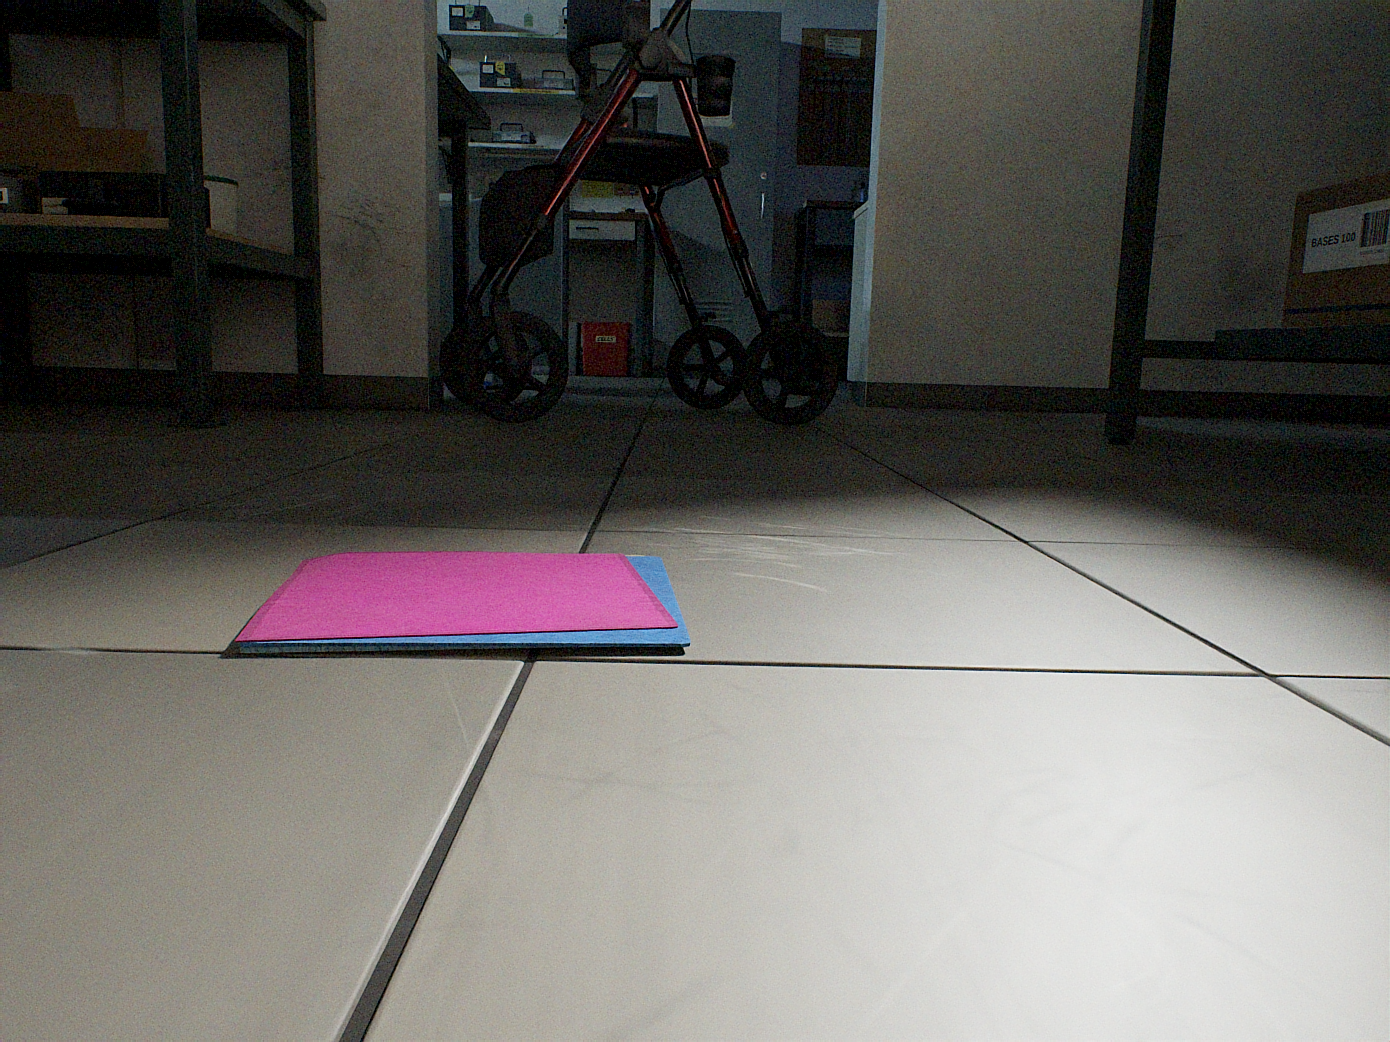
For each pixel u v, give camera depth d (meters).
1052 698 0.433
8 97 1.752
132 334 2.160
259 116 2.104
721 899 0.266
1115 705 0.426
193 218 1.567
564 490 1.023
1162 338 2.846
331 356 2.183
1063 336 2.840
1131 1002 0.228
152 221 1.576
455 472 1.145
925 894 0.271
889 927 0.255
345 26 2.081
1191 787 0.345
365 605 0.527
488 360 2.243
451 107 2.693
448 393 2.978
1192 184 2.783
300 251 2.080
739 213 5.213
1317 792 0.344
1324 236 1.602
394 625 0.491
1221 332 1.725
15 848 0.282
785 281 5.720
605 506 0.938
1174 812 0.326
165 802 0.313
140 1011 0.216
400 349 2.183
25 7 2.029
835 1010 0.222
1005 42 2.717
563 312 3.051
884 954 0.244
